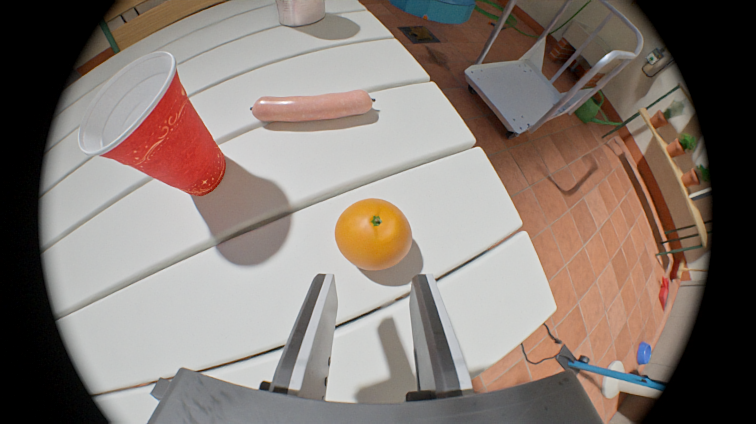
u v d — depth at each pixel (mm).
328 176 191
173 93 88
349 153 199
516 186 1080
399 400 145
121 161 84
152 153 94
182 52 226
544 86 1176
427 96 232
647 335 916
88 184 154
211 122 195
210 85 212
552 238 1021
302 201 184
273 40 241
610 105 1477
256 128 205
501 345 165
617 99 1382
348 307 163
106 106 81
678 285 1102
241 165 185
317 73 226
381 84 230
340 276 169
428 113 224
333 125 206
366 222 131
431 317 70
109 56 1071
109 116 85
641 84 1091
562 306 918
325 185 188
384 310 168
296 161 192
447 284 176
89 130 72
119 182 162
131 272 141
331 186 189
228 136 194
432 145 212
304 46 240
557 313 904
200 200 171
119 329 123
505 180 1080
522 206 1049
